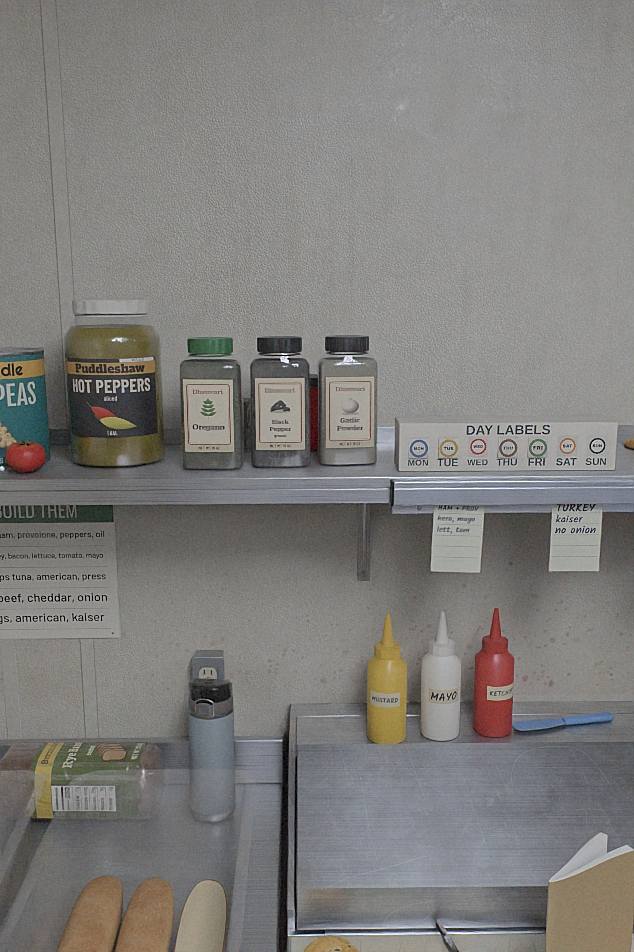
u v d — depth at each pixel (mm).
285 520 1697
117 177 1569
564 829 1433
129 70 1535
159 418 1482
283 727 1781
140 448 1451
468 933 1358
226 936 1360
